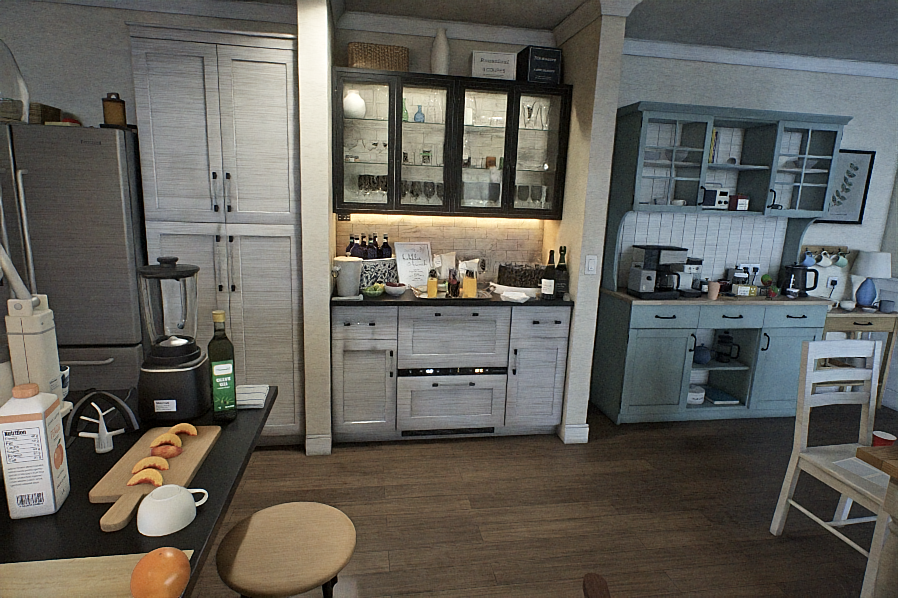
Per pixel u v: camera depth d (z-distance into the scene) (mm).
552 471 2867
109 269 2482
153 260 2644
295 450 2989
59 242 2422
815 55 3579
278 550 1238
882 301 3799
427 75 2943
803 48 3433
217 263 2698
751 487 2782
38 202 2373
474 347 3040
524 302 3000
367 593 1946
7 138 2302
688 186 3498
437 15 3070
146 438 1182
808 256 3900
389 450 3031
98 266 2471
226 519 2346
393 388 3002
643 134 3214
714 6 2766
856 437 3445
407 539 2258
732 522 2468
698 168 3394
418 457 2963
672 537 2340
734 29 3114
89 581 773
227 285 2730
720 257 3826
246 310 2779
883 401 4030
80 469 1076
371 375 2971
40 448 900
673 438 3327
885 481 2033
